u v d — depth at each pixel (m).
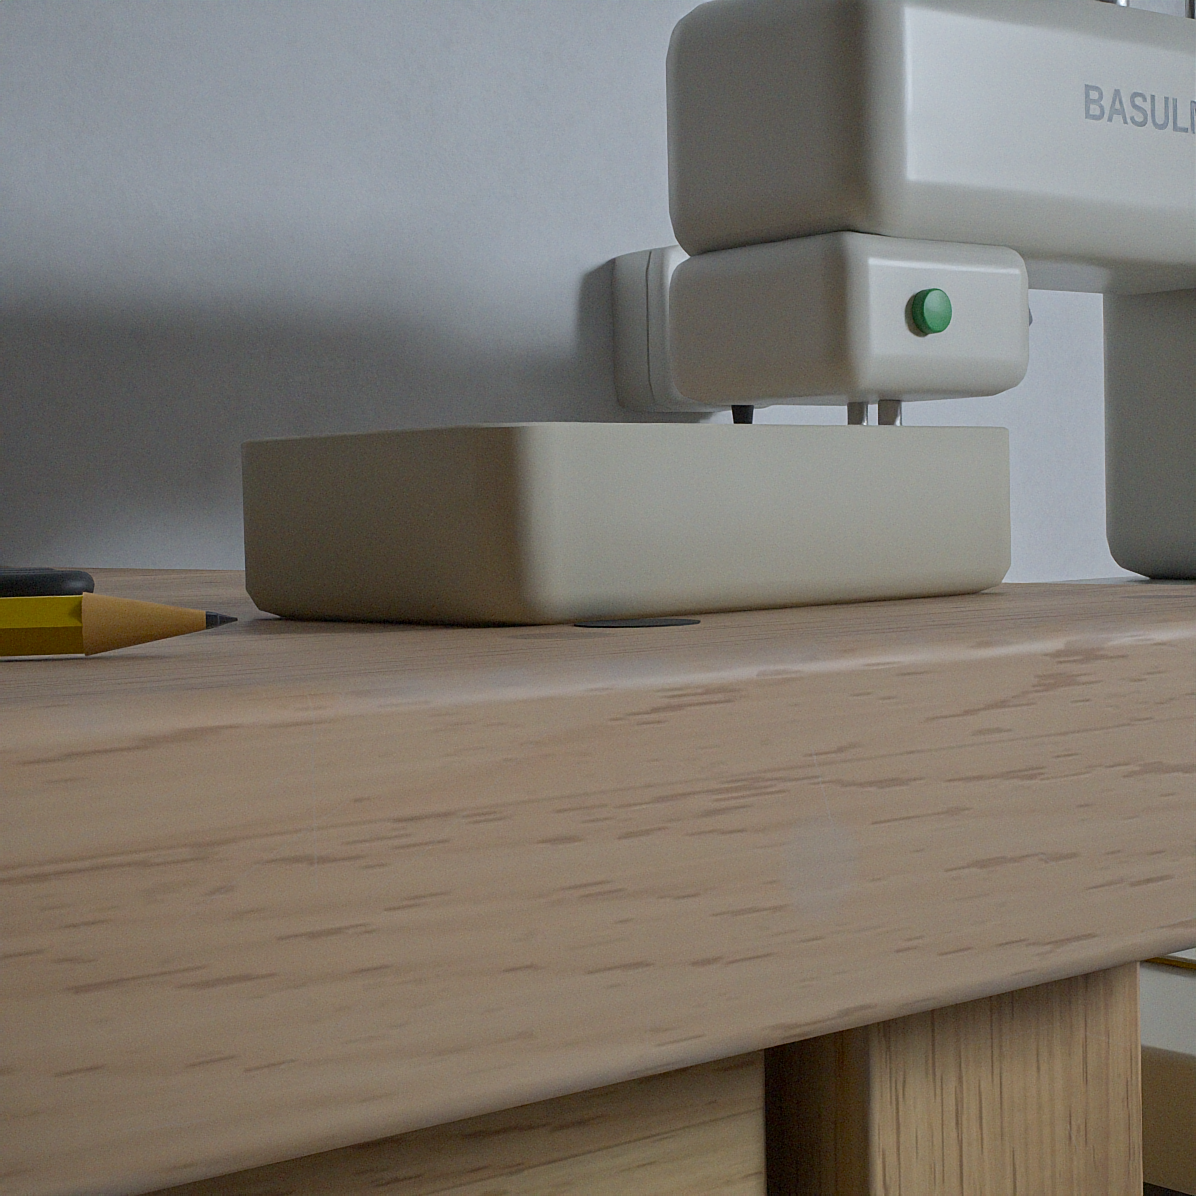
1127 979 0.382
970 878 0.290
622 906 0.254
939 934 0.287
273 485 0.360
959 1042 0.356
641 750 0.255
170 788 0.217
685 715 0.259
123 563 0.891
